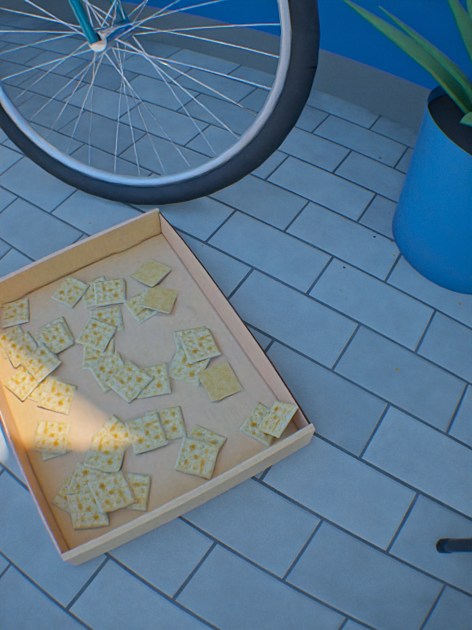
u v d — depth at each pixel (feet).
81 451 2.215
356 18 3.202
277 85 2.309
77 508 2.030
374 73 3.479
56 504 2.054
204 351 2.476
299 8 1.975
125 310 2.654
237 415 2.327
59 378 2.425
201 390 2.398
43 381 2.399
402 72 3.329
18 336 2.534
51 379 2.393
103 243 2.775
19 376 2.401
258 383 2.421
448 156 2.192
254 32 3.798
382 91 3.558
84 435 2.260
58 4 4.694
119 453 2.185
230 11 3.751
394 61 3.299
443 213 2.413
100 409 2.336
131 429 2.254
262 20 3.663
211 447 2.206
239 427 2.294
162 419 2.301
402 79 3.374
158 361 2.486
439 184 2.338
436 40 2.967
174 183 2.889
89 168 3.006
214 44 4.118
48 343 2.507
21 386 2.366
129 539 1.973
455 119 2.361
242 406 2.353
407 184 2.674
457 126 2.324
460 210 2.315
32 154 2.977
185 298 2.699
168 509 1.908
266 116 2.443
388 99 3.580
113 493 2.061
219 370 2.435
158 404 2.357
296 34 2.077
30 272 2.626
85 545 1.811
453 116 2.377
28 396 2.351
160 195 2.933
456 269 2.602
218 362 2.484
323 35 3.474
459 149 2.101
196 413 2.332
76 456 2.200
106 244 2.793
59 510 2.051
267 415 2.277
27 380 2.387
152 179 2.929
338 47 3.484
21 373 2.412
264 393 2.391
